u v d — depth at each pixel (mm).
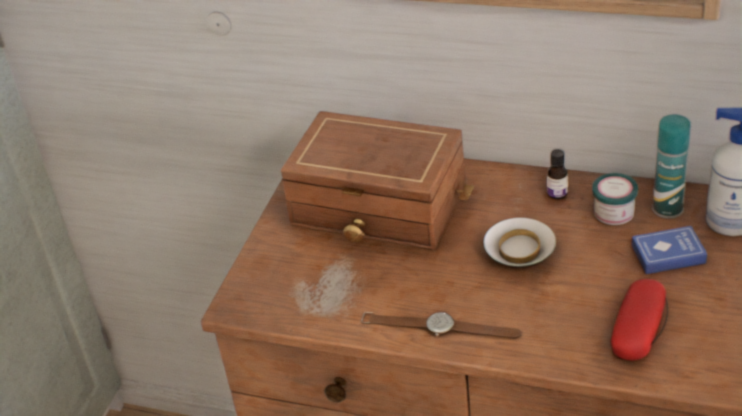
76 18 2069
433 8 1821
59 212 2387
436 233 1790
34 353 2363
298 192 1829
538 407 1639
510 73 1853
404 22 1855
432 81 1912
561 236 1791
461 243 1805
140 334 2619
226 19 1954
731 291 1661
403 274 1766
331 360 1717
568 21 1760
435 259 1783
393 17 1855
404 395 1716
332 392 1714
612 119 1848
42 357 2393
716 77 1741
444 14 1821
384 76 1936
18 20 2117
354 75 1955
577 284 1707
